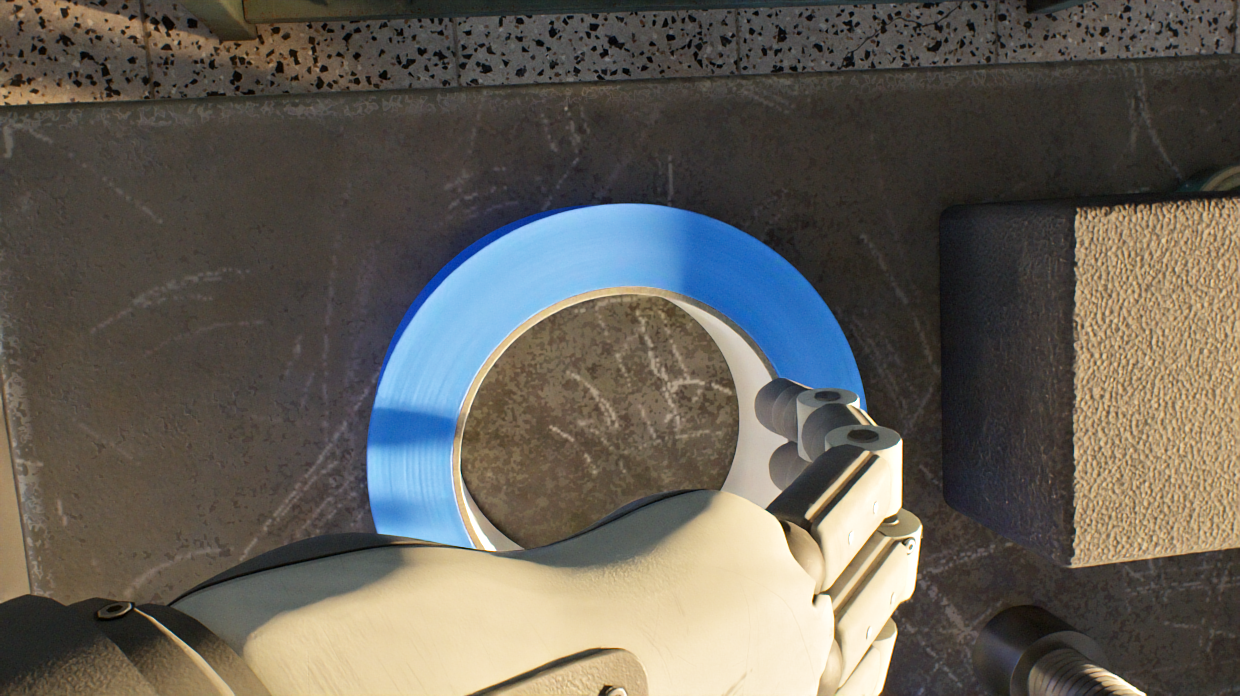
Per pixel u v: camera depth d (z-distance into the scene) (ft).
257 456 0.869
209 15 2.992
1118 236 0.765
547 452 0.911
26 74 3.353
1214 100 0.972
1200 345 0.789
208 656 0.355
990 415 0.875
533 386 0.901
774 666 0.467
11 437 0.837
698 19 3.691
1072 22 3.928
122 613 0.356
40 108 0.809
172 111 0.822
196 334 0.848
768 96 0.901
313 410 0.872
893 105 0.921
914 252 0.943
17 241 0.816
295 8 3.201
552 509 0.918
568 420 0.910
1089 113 0.953
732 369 0.917
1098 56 3.965
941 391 0.958
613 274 0.772
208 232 0.839
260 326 0.855
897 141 0.926
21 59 3.345
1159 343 0.783
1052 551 0.804
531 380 0.900
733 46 3.725
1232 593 1.050
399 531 0.771
